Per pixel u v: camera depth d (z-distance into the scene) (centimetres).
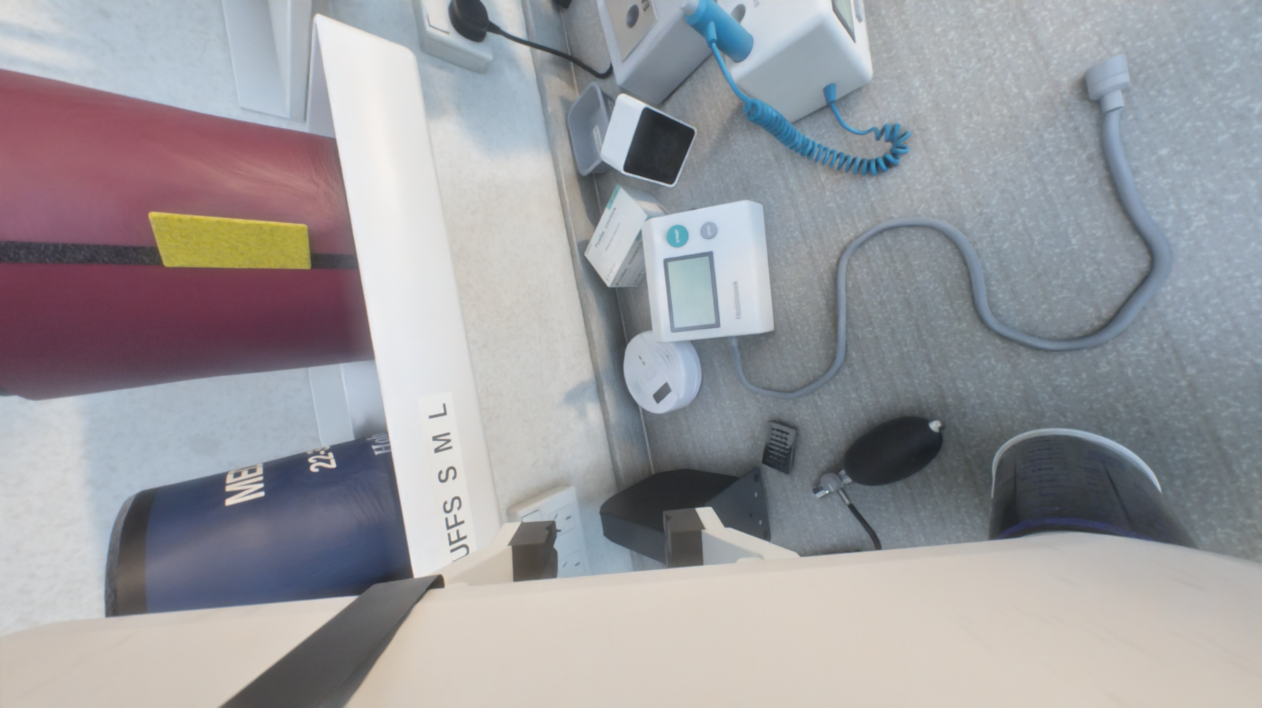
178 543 15.2
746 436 43.4
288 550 16.8
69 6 26.8
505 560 9.2
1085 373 24.6
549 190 53.0
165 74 29.4
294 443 31.0
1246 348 20.5
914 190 29.8
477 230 44.8
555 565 10.7
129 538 14.7
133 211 14.1
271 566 16.3
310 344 19.6
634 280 51.3
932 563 6.1
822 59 26.9
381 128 19.5
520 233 48.7
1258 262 19.9
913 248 30.3
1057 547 6.3
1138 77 21.9
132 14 28.8
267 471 18.7
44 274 12.9
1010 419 27.4
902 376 31.9
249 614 5.8
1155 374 22.7
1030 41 24.6
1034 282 25.8
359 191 18.4
